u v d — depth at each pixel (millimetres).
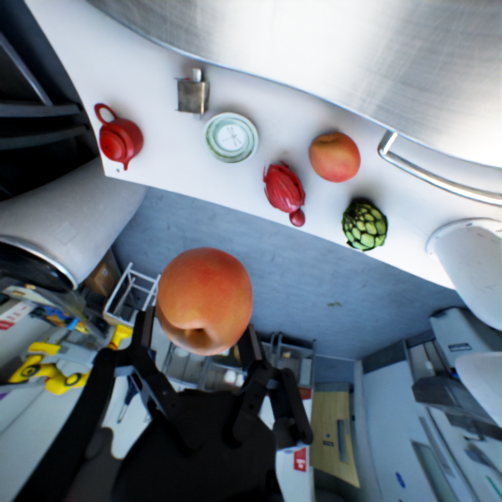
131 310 2958
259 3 148
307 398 2482
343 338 2900
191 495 77
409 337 2645
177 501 74
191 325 135
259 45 162
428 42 150
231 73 263
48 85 1081
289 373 152
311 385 2557
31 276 894
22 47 1001
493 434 1792
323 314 2457
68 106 1050
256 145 329
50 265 776
